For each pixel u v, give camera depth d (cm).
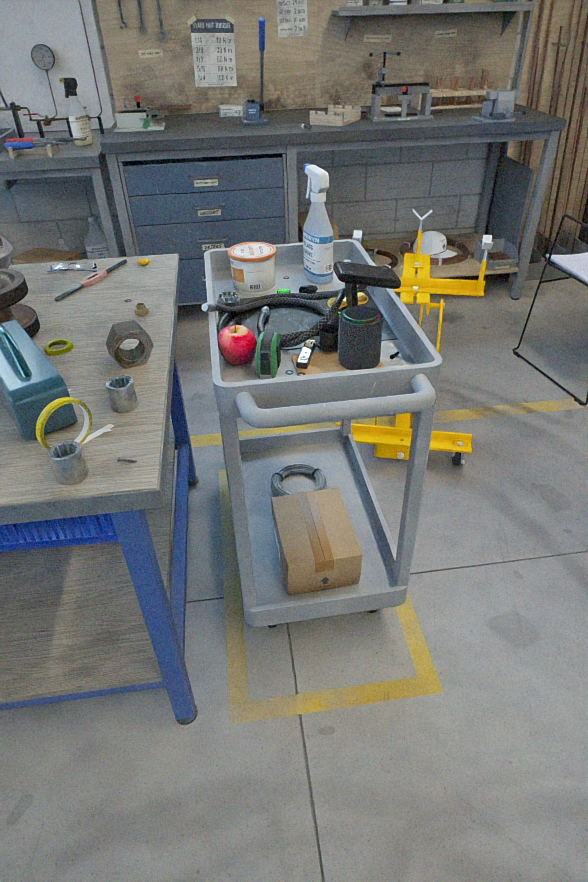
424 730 133.5
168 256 160.0
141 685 124.6
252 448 194.0
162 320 127.8
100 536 151.8
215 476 206.5
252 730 134.3
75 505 83.2
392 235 356.1
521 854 113.8
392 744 131.1
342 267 115.0
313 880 111.2
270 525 167.2
